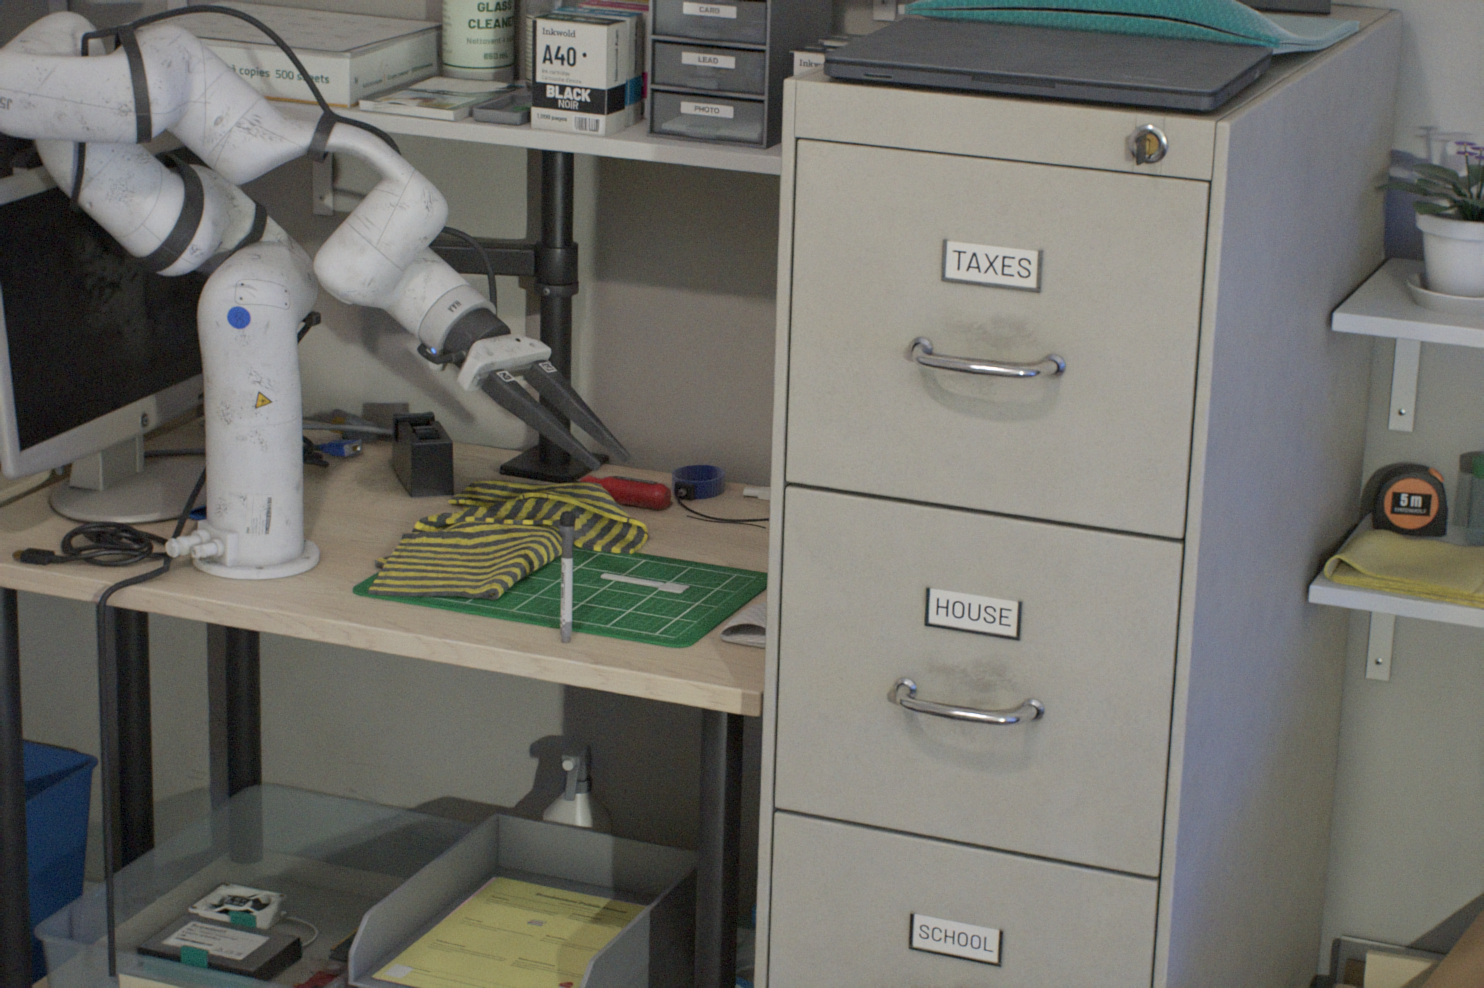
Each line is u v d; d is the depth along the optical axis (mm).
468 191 3700
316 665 3951
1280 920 3302
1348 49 3014
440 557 3333
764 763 2957
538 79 3351
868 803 2928
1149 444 2736
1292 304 2947
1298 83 2843
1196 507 2735
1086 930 2880
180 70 3108
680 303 3637
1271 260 2844
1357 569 3167
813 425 2849
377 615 3195
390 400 3812
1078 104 2696
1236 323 2756
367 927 3358
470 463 3688
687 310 3636
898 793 2914
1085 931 2880
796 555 2889
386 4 3676
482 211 3700
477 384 3167
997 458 2791
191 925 3707
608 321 3677
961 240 2751
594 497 3493
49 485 3624
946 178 2741
